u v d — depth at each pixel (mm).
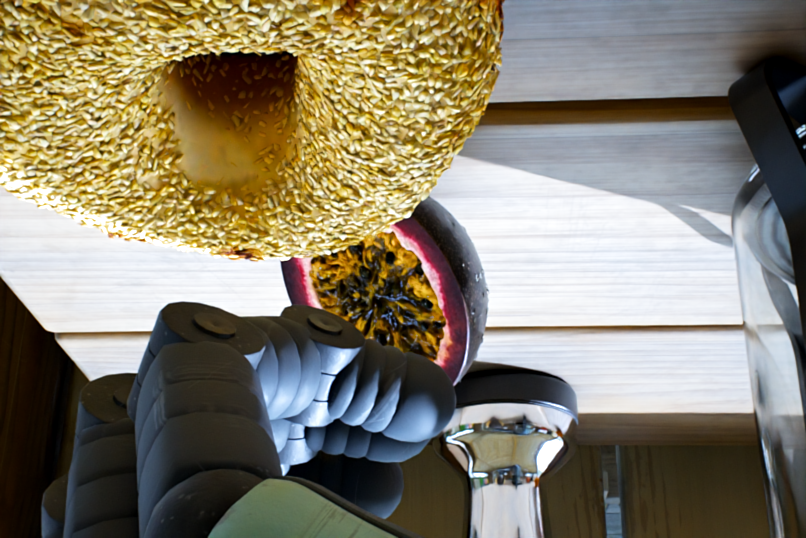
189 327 150
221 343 149
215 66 252
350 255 296
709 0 239
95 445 157
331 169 231
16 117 208
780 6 241
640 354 411
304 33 189
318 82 213
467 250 284
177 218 246
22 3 181
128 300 374
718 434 488
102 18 183
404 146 214
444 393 170
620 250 338
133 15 182
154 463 128
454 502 543
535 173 300
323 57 199
